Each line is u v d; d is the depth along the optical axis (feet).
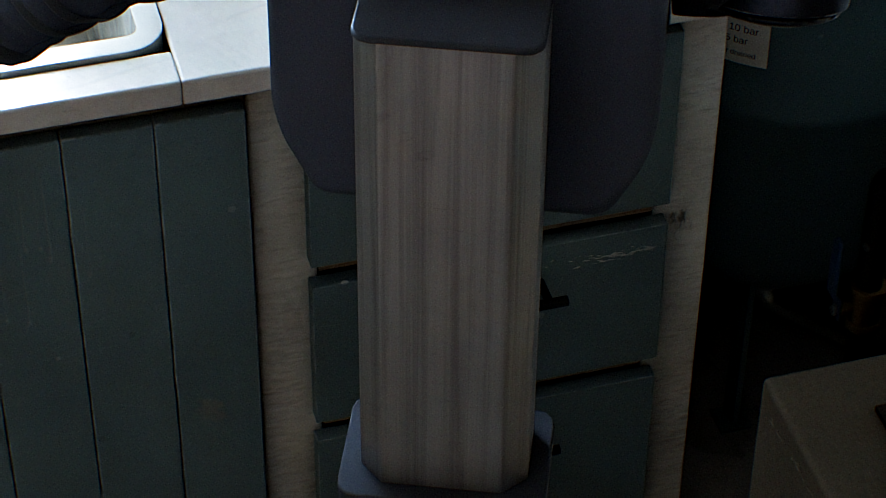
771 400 9.058
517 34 5.441
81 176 8.083
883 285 9.335
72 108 7.801
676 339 9.445
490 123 5.545
